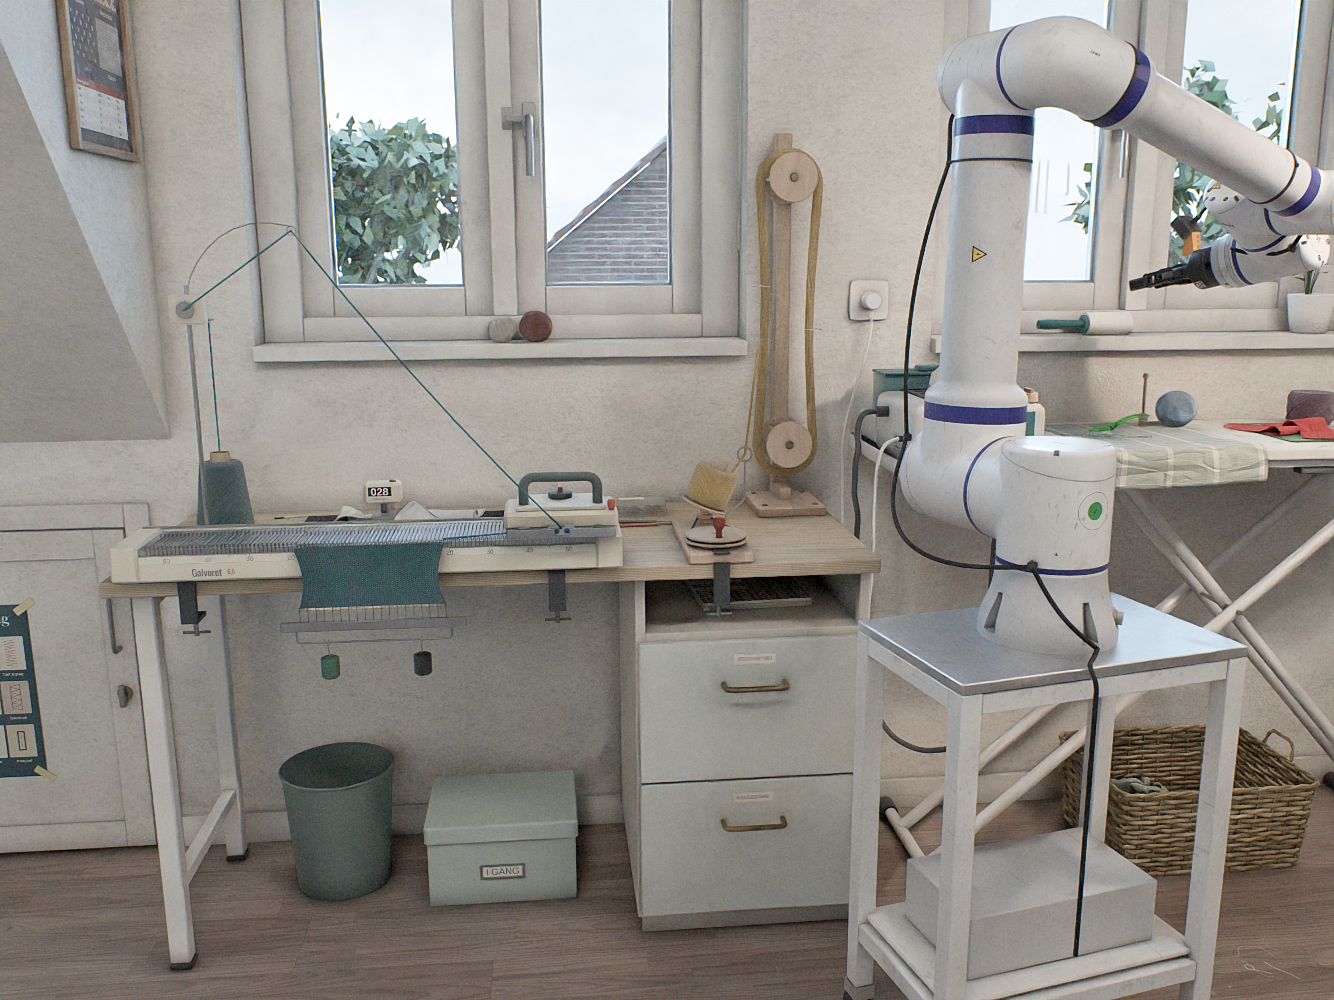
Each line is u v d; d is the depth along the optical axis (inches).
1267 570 106.15
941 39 93.23
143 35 86.99
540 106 95.54
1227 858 94.84
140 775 98.27
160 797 79.97
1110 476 64.00
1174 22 99.45
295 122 93.68
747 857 84.79
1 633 94.75
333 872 90.92
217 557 73.92
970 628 69.02
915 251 96.59
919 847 99.56
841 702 83.02
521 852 90.63
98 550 93.97
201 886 93.81
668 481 98.45
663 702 81.57
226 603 96.62
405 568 74.92
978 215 68.00
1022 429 70.70
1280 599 106.91
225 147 89.24
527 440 96.45
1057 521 63.68
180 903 81.75
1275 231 75.45
